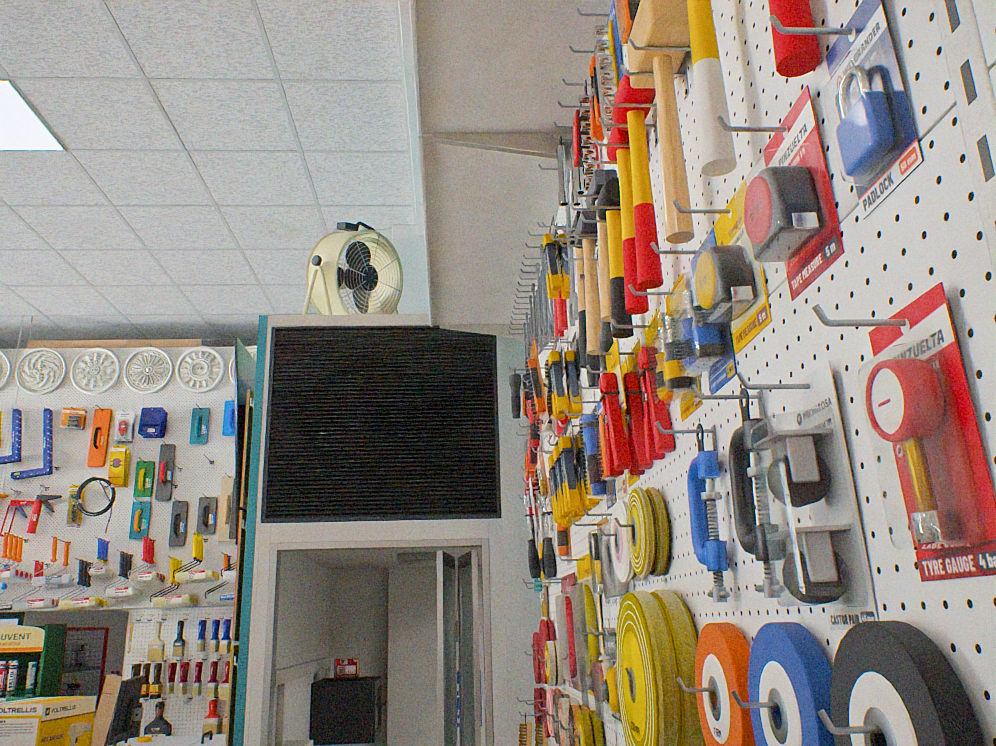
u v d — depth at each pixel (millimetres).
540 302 2406
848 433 632
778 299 763
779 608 768
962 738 466
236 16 3425
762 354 803
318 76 3811
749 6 828
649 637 1002
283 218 5117
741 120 854
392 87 3903
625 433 1255
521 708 2855
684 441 1071
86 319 6659
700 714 921
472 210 2228
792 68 674
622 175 1248
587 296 1567
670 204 953
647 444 1168
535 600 2964
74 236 5271
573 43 1596
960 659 496
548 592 2561
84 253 5509
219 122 4134
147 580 5787
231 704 2836
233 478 6182
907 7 546
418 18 1519
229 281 6013
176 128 4173
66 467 6173
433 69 1659
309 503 3031
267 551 2965
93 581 5945
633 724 1072
